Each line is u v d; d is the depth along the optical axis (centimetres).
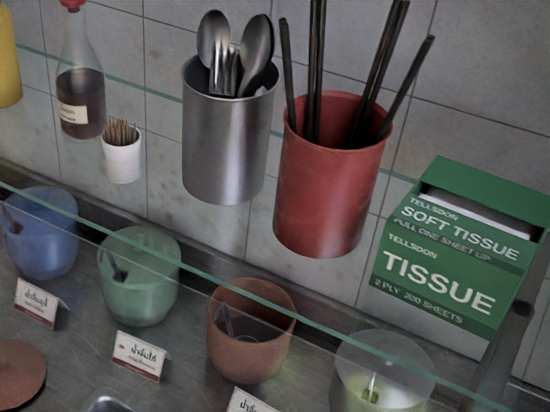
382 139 66.2
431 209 66.8
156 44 108.2
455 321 67.4
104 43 113.8
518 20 78.5
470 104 86.9
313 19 66.4
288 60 62.6
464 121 88.6
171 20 104.0
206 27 75.6
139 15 106.7
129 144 84.2
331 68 94.4
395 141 95.5
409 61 88.0
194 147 76.7
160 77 111.6
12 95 94.1
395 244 66.6
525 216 66.0
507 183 69.5
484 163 90.4
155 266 119.3
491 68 83.1
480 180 69.9
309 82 69.7
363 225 73.6
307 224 71.4
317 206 69.4
